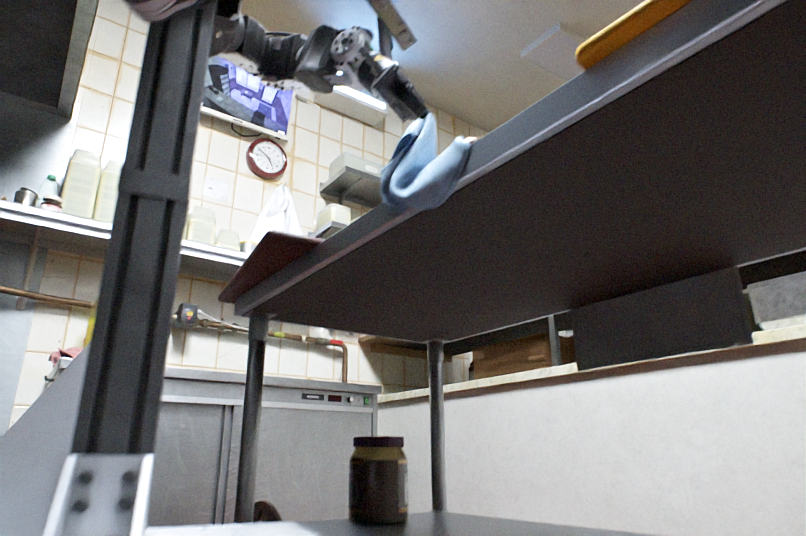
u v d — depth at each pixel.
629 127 0.535
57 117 2.350
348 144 3.302
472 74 3.542
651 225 0.762
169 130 0.528
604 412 1.766
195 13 0.590
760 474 1.379
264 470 1.962
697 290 0.992
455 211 0.715
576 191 0.664
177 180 0.515
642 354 1.058
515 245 0.831
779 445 1.358
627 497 1.649
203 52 0.569
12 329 2.052
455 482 2.260
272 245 0.933
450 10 3.032
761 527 1.356
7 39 2.306
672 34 0.444
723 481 1.444
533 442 1.974
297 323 1.296
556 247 0.840
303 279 0.982
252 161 2.825
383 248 0.839
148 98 0.539
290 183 2.979
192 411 1.891
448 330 1.376
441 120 3.880
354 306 1.155
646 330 1.061
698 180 0.639
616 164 0.603
